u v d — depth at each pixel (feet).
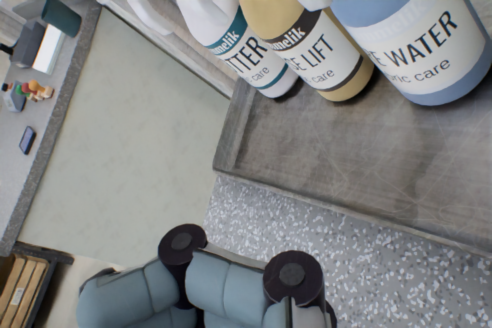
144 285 0.342
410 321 0.928
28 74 5.461
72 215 4.471
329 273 1.110
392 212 1.012
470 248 0.805
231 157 1.549
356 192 1.104
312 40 1.013
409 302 0.940
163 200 5.147
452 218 0.912
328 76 1.111
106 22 4.469
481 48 0.889
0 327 9.241
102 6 4.433
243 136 1.547
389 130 1.086
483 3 1.011
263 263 0.336
